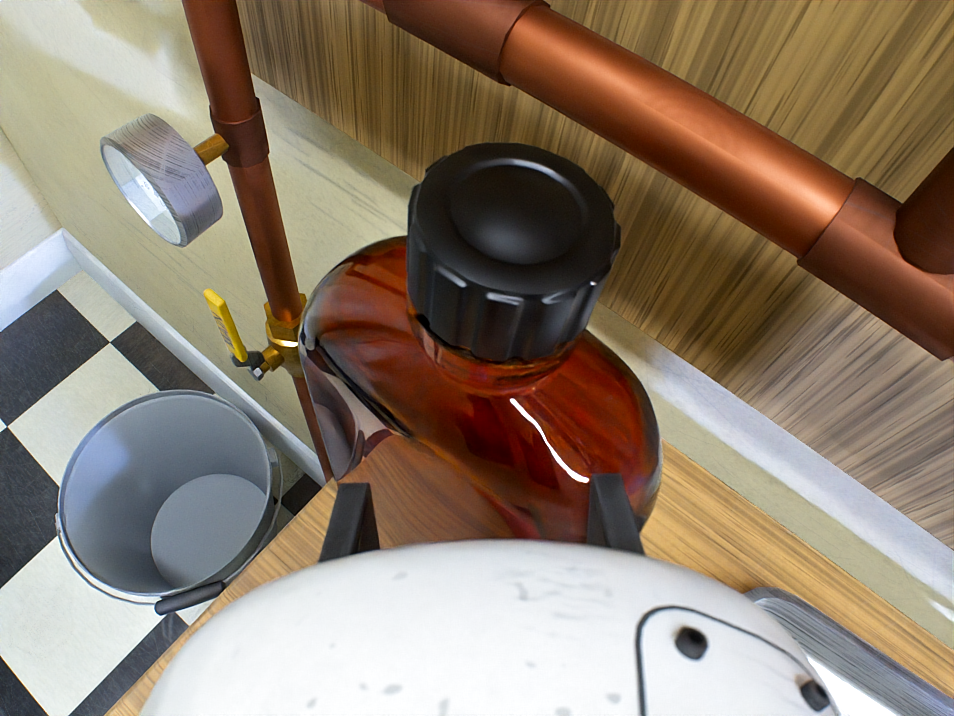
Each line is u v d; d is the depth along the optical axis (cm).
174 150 26.3
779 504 31.8
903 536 27.2
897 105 14.6
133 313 118.3
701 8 16.2
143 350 118.3
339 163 36.9
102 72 51.2
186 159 26.6
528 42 15.7
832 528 30.3
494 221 9.0
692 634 5.0
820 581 28.4
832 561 29.0
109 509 89.8
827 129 16.2
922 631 27.5
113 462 89.5
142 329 120.5
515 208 9.1
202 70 26.9
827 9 14.2
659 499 29.7
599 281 9.0
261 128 30.4
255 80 36.5
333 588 5.7
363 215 39.2
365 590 5.6
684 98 14.7
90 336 118.6
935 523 22.9
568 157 23.0
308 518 27.7
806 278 19.8
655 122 14.8
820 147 16.7
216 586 76.9
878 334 19.4
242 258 59.5
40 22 53.0
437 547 6.1
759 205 14.4
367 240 41.1
